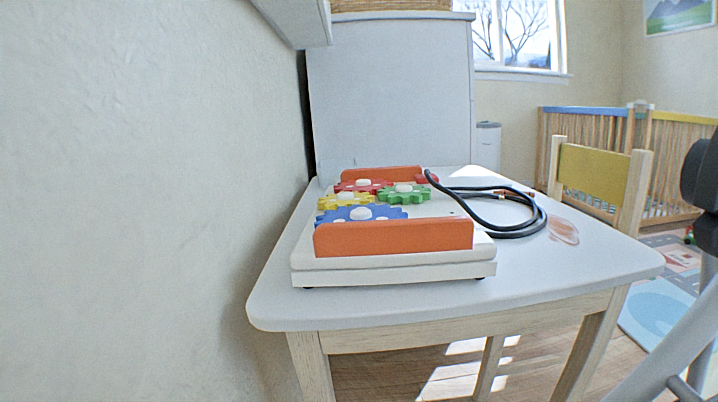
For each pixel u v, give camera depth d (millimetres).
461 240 238
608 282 228
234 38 315
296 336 275
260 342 346
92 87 115
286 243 380
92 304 111
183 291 197
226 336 257
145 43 155
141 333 144
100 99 121
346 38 727
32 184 83
